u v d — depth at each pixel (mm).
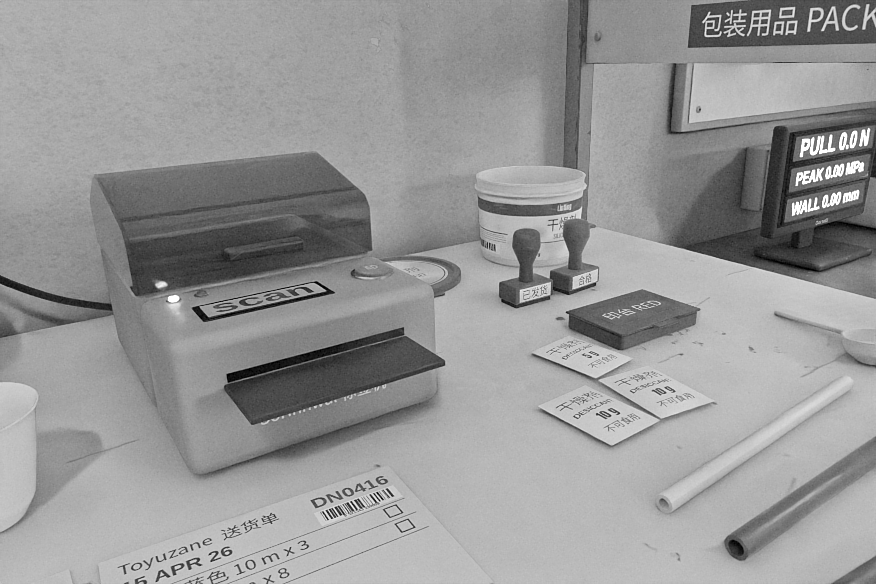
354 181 737
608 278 684
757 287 646
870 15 548
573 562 309
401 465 385
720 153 1065
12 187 569
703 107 979
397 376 368
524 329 566
